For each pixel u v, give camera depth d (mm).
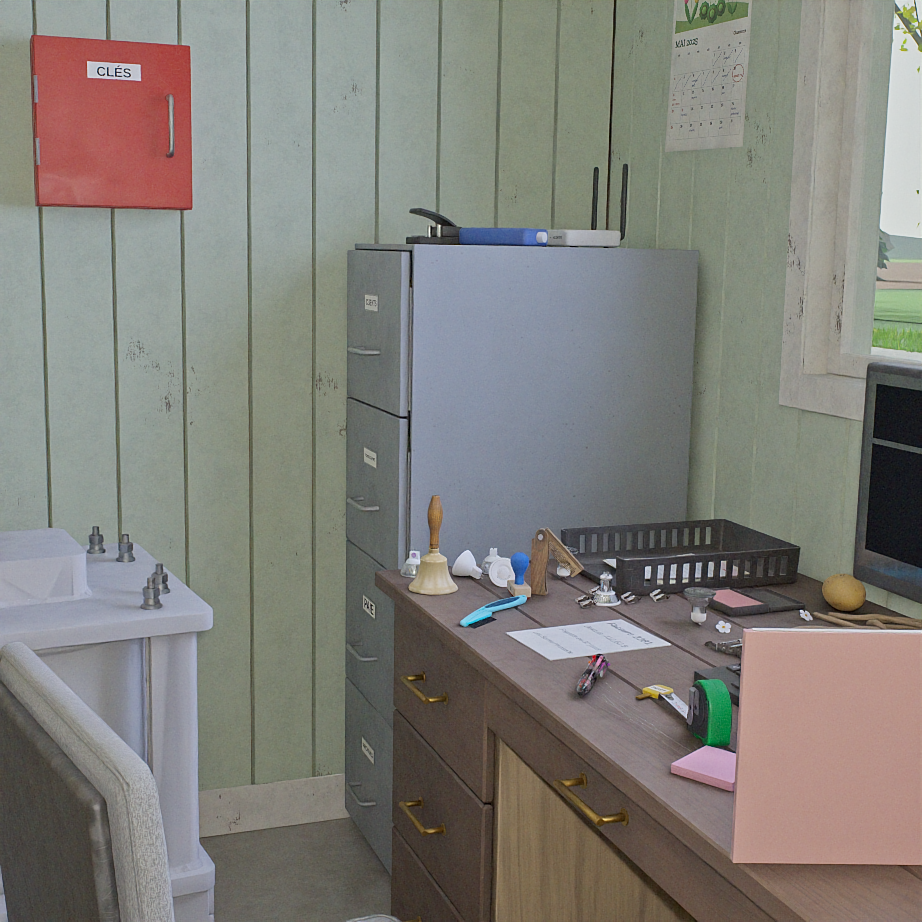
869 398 1833
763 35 2462
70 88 2544
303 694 3003
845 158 2325
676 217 2786
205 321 2794
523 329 2542
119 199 2608
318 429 2917
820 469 2349
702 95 2669
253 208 2792
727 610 2093
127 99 2584
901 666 1216
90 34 2626
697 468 2746
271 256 2821
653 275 2621
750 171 2519
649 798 1407
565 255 2548
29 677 1296
